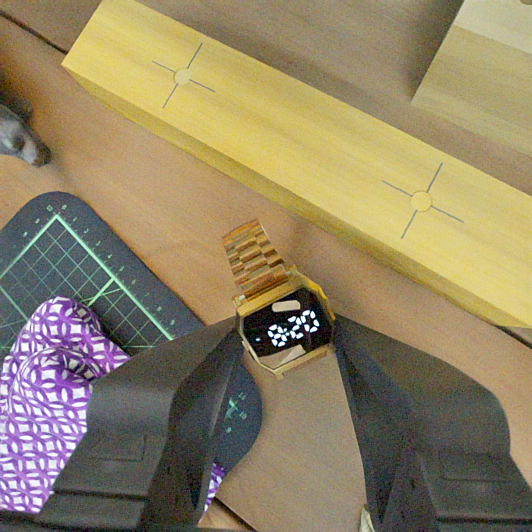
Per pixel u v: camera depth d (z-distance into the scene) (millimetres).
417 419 65
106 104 177
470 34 116
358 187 131
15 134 152
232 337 117
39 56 192
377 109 165
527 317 119
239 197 168
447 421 64
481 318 146
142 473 62
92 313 162
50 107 187
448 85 141
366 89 167
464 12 116
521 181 153
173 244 169
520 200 124
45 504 58
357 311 155
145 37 150
